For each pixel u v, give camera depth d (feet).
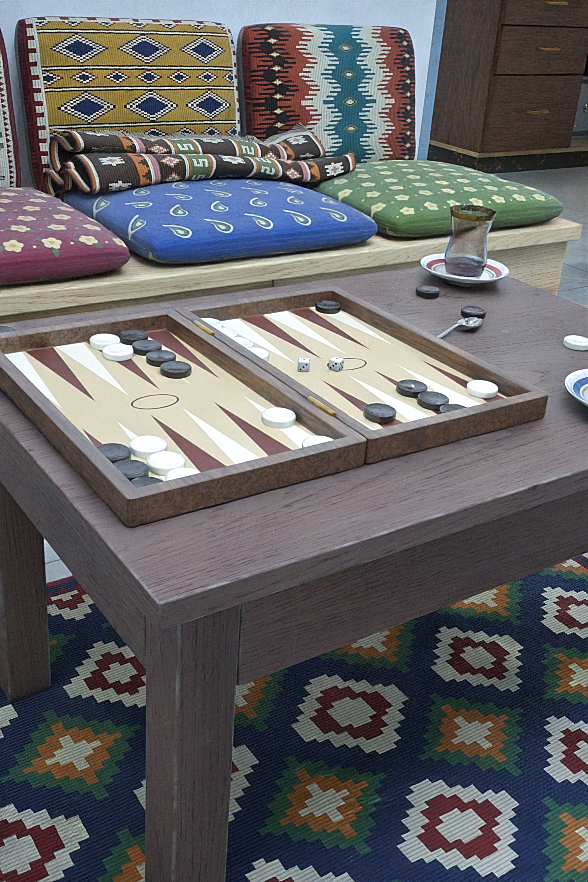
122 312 3.459
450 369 3.130
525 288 4.058
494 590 4.502
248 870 3.047
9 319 4.475
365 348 3.244
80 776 3.338
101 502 2.293
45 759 3.395
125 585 2.097
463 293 3.938
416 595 2.597
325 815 3.261
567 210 11.787
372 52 6.815
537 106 13.205
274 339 3.260
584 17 13.024
